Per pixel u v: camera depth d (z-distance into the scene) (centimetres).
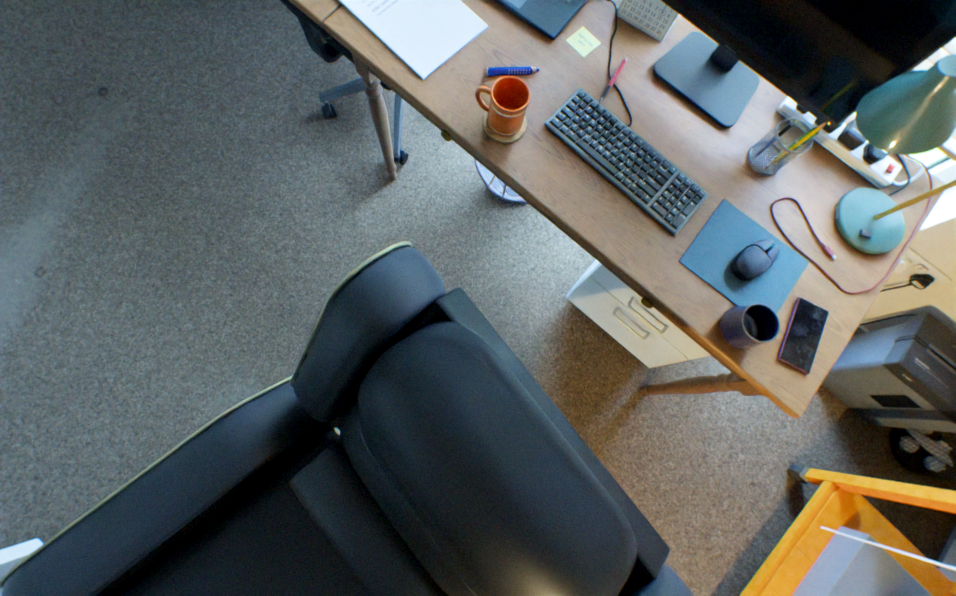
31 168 170.0
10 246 163.5
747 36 94.6
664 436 165.7
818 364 97.6
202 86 181.9
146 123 176.9
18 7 183.5
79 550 88.4
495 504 59.3
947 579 141.9
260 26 189.5
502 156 102.7
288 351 162.6
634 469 162.5
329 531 94.3
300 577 103.7
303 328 164.7
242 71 184.5
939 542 164.7
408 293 67.3
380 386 65.8
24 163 170.2
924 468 160.4
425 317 72.7
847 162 107.7
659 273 99.4
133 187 171.2
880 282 102.3
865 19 80.0
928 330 139.1
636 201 101.6
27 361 155.7
